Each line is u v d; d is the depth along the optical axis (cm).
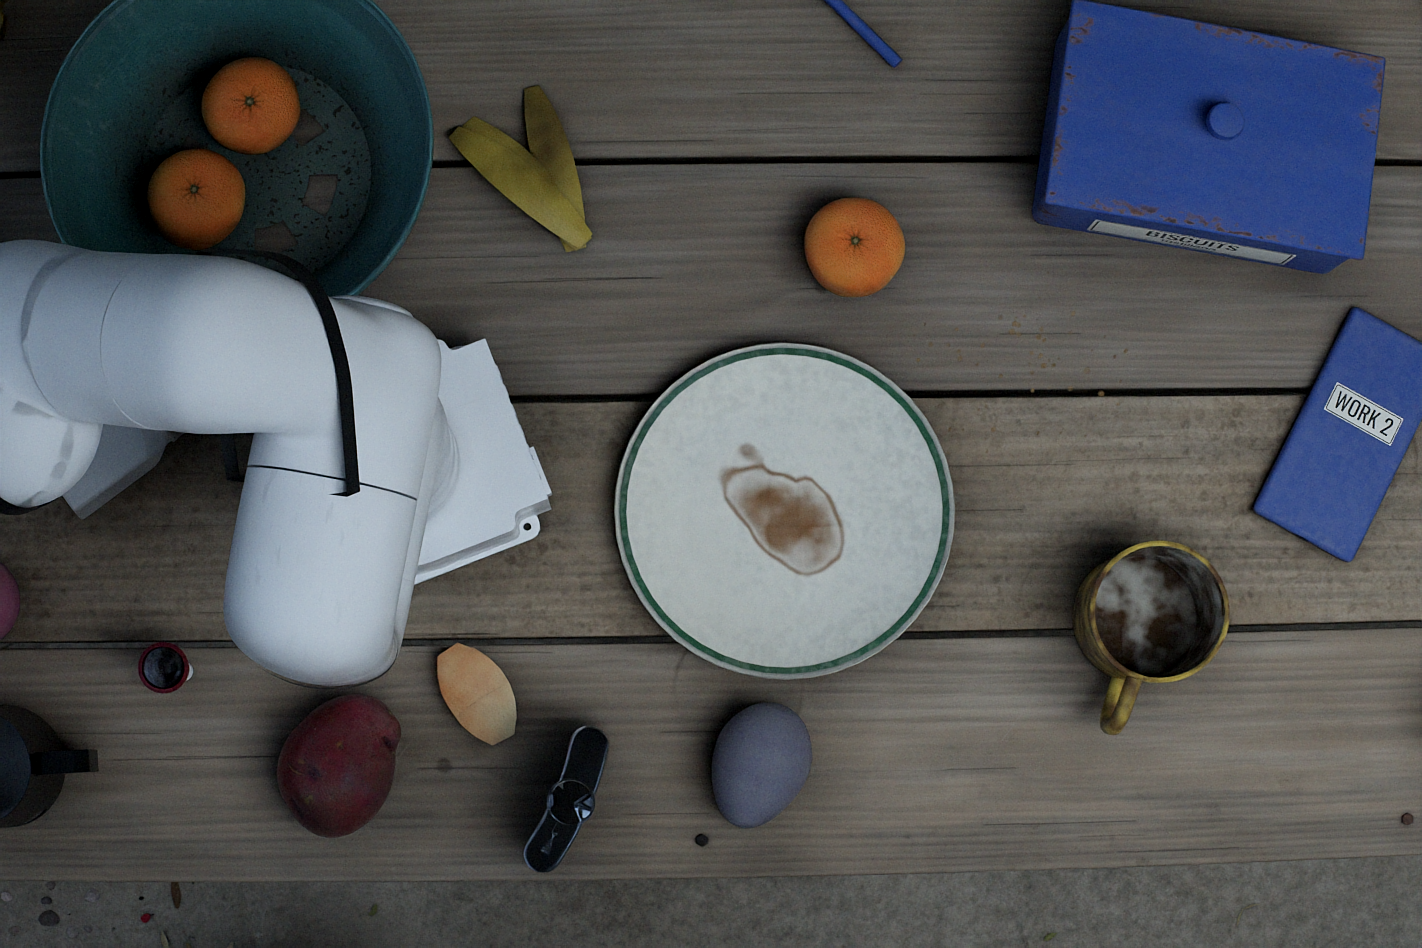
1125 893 240.3
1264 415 169.8
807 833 166.2
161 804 164.9
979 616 167.9
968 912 239.6
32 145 168.6
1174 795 167.2
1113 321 169.9
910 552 166.8
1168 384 169.7
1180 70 163.9
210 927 237.1
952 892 239.8
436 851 165.3
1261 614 168.6
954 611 167.9
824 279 166.1
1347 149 163.8
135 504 166.7
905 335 169.4
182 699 165.6
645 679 166.8
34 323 117.7
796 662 165.6
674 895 238.9
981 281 169.9
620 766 166.2
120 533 166.5
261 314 113.8
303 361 115.2
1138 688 160.7
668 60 170.6
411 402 120.7
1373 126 164.0
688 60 170.6
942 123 170.8
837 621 166.4
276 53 168.4
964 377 169.2
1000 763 167.1
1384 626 243.4
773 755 160.7
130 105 166.1
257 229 168.5
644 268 169.2
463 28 170.3
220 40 167.0
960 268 169.9
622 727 166.4
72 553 166.3
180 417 114.4
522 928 238.1
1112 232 168.6
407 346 120.6
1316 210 163.3
